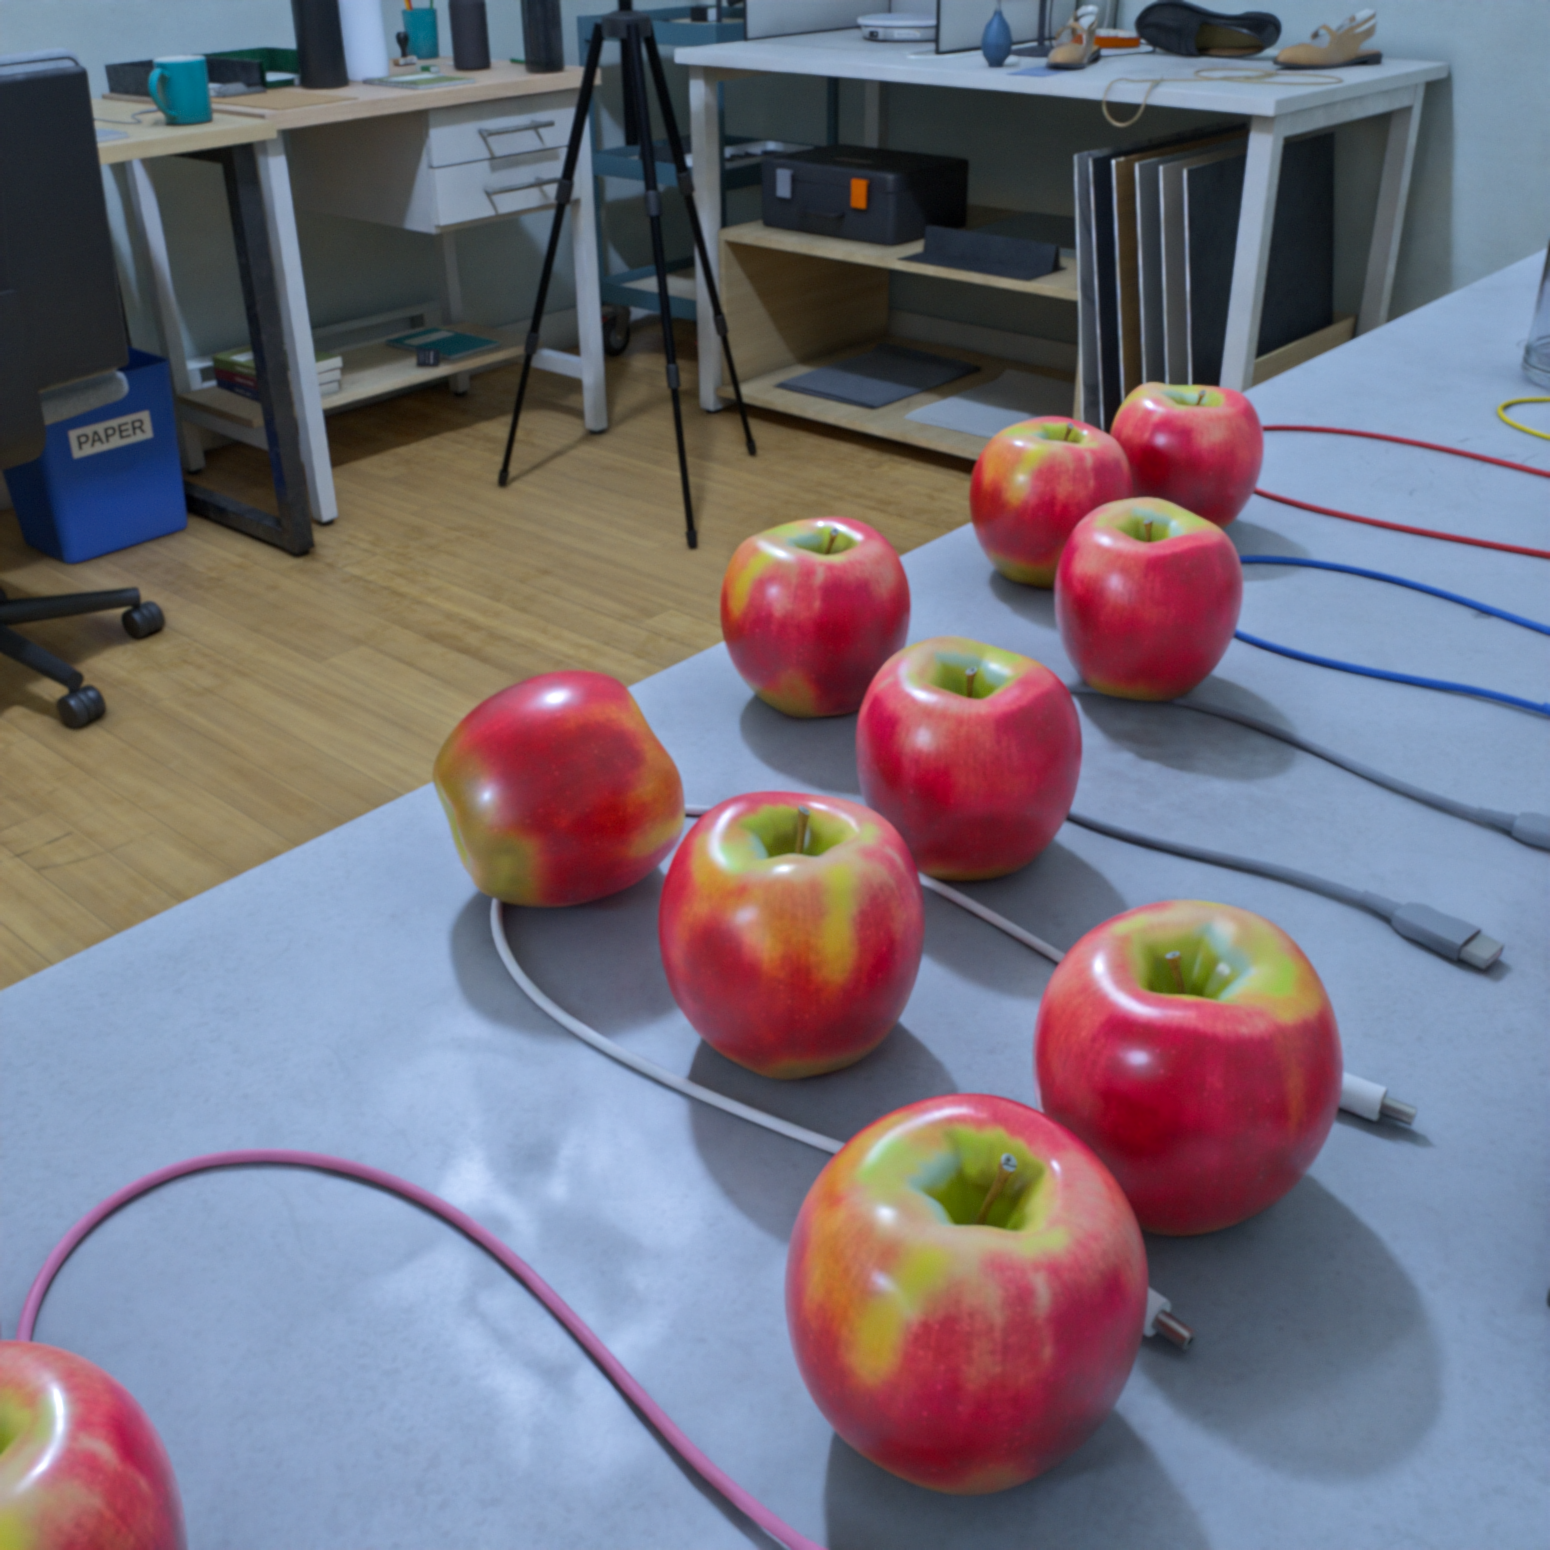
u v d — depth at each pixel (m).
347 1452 0.363
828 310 3.716
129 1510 0.282
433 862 0.580
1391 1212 0.424
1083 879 0.566
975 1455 0.321
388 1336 0.392
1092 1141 0.394
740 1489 0.348
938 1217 0.326
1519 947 0.527
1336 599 0.776
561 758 0.510
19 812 2.097
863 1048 0.459
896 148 3.819
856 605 0.634
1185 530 0.661
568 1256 0.415
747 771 0.636
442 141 2.902
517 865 0.515
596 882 0.526
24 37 2.860
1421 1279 0.403
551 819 0.508
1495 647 0.727
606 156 3.737
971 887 0.562
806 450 3.345
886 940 0.441
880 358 3.700
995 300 3.800
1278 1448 0.361
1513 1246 0.412
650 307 3.831
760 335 3.566
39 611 2.444
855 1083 0.473
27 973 1.788
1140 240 2.701
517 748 0.511
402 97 2.781
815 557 0.636
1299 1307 0.397
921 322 3.957
